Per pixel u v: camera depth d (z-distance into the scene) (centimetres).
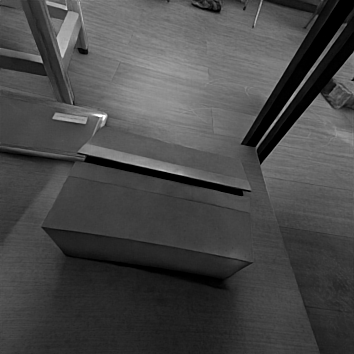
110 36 107.7
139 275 28.7
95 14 118.6
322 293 50.0
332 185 74.8
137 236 21.9
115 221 22.2
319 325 45.7
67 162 37.4
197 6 175.6
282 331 28.8
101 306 25.9
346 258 57.4
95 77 83.5
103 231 21.5
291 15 228.1
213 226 24.1
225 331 27.2
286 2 248.2
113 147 27.2
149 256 25.6
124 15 128.2
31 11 48.9
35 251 28.1
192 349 25.4
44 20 50.2
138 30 120.6
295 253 54.7
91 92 77.2
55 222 21.1
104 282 27.4
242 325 28.0
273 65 135.2
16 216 30.2
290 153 81.7
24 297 25.1
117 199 23.4
